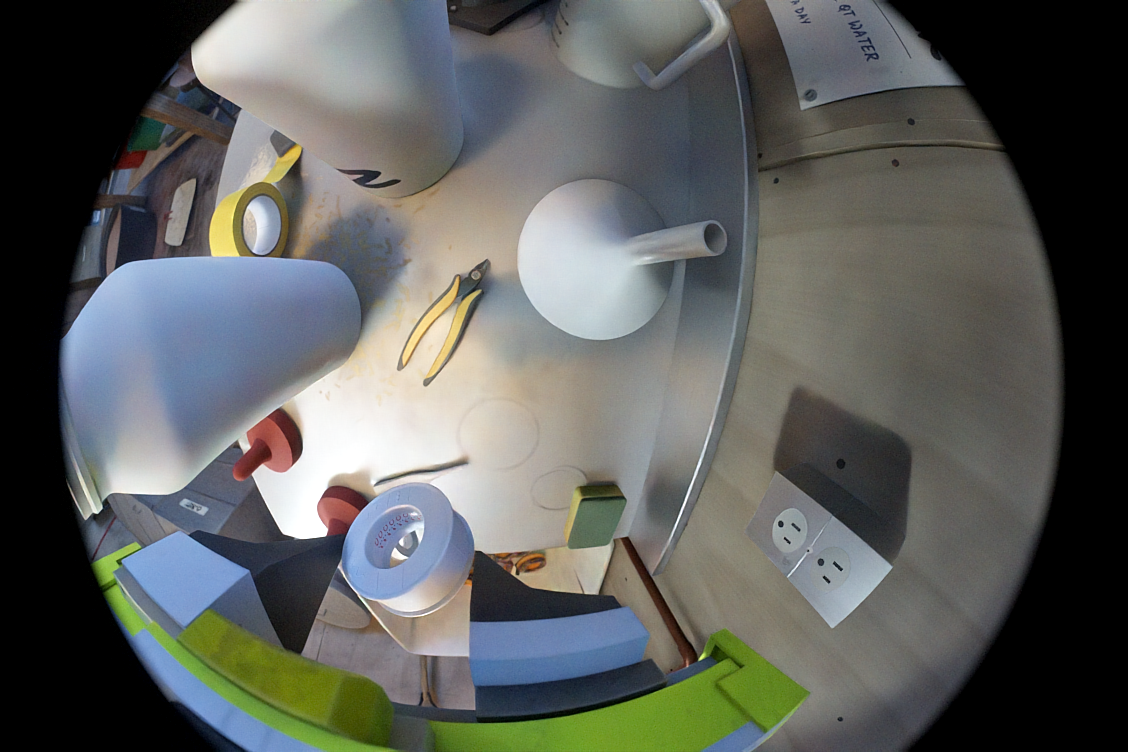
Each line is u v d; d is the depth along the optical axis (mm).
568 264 210
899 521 76
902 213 64
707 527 270
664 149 230
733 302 218
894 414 93
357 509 264
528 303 261
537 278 230
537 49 157
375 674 616
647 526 356
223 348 64
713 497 268
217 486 586
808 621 117
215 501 516
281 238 161
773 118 133
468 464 297
